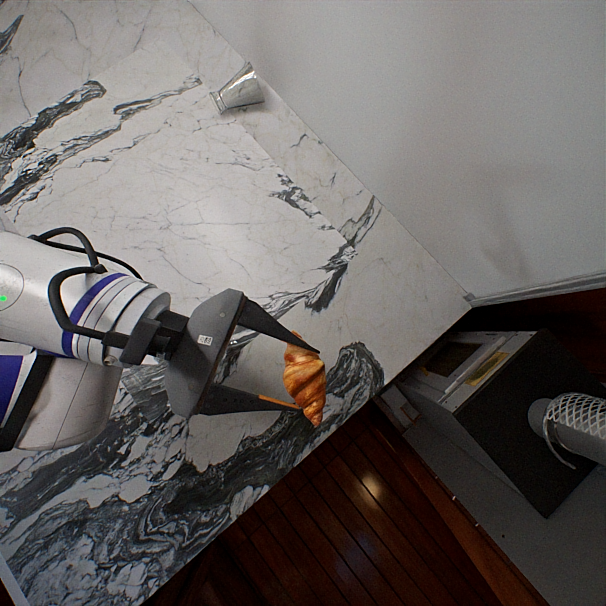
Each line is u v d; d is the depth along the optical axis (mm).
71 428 302
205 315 273
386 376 607
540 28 249
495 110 326
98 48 762
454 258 588
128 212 676
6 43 766
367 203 679
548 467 456
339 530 1245
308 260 653
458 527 548
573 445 390
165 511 561
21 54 759
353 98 508
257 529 1246
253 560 1225
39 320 205
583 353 598
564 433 401
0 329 205
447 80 348
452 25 303
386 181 600
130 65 751
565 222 348
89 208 678
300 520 1252
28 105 730
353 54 440
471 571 1216
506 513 504
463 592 1202
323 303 636
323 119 636
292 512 1258
